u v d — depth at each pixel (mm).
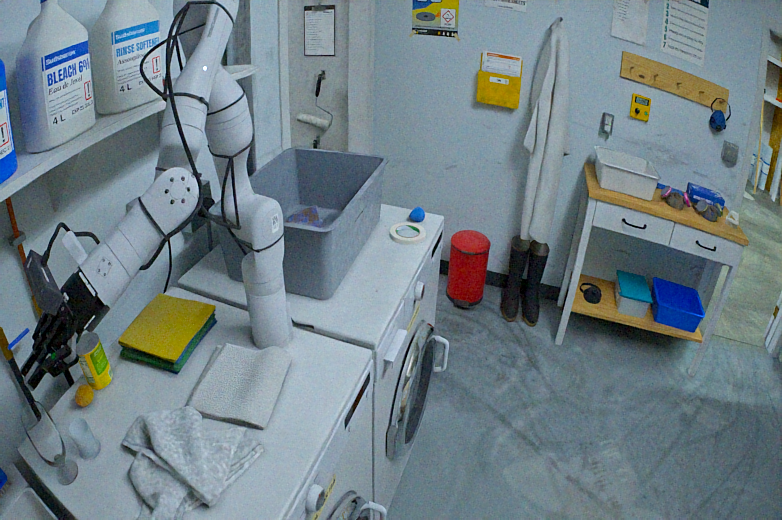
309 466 781
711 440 1881
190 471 678
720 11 1635
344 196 1560
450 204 2858
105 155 963
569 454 1923
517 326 2686
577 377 2334
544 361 2441
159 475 683
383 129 2770
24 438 772
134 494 671
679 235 1970
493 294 2945
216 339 1039
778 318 2328
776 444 1751
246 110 747
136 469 681
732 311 2836
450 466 1895
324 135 2926
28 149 610
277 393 902
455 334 2617
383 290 1227
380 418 1248
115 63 714
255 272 905
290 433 837
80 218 922
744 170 1982
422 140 2719
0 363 699
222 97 697
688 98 1962
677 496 1647
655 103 2084
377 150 2853
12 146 511
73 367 956
